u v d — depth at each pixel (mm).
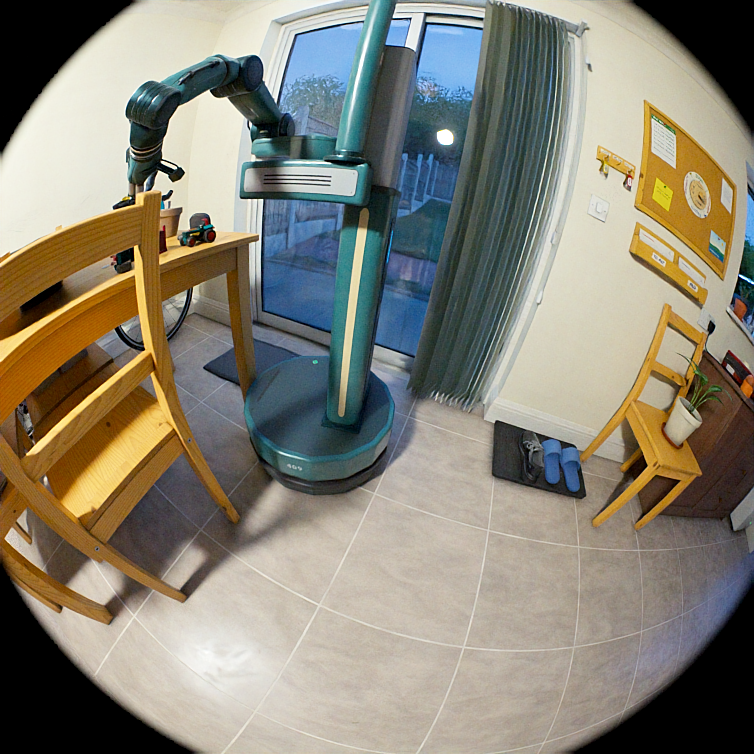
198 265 563
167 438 431
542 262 990
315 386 956
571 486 950
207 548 581
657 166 471
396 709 266
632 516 799
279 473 781
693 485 580
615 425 933
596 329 925
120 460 335
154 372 365
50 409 314
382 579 636
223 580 516
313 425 805
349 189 411
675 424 606
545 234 939
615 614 410
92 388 436
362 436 804
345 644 445
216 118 965
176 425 440
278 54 772
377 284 589
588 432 1132
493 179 859
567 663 308
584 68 405
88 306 274
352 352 670
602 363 973
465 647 447
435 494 925
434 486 955
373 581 628
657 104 287
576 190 713
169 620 327
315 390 938
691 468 500
